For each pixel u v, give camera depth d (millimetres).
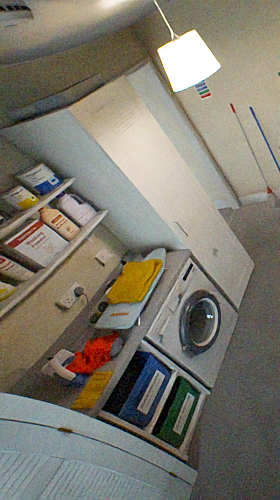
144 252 2509
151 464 1753
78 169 1976
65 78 2294
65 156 1919
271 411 2064
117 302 1966
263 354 2385
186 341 2101
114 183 1978
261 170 3660
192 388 2224
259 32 2617
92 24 1613
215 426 2152
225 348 2529
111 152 1825
